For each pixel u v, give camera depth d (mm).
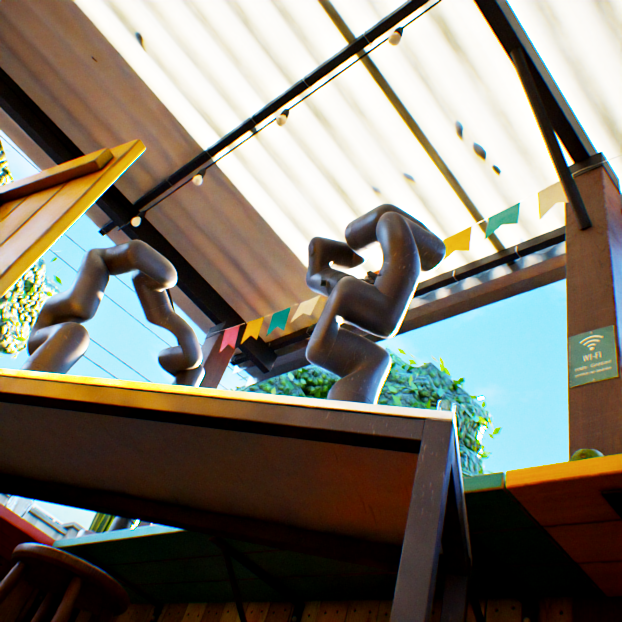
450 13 2375
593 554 1137
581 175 2277
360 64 2616
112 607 1588
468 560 1113
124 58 2966
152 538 1764
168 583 1992
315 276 1671
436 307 3372
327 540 1210
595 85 2356
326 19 2547
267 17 2638
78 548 2029
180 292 3977
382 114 2748
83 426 1240
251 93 2891
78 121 3300
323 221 3211
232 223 3406
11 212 1045
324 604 1695
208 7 2683
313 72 2633
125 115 3217
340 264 1698
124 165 1017
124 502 1392
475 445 7805
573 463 1023
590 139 2519
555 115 2273
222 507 1297
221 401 1010
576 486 1018
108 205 3350
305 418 942
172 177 3254
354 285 1273
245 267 3593
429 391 7706
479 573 1317
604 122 2432
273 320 3161
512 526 1156
